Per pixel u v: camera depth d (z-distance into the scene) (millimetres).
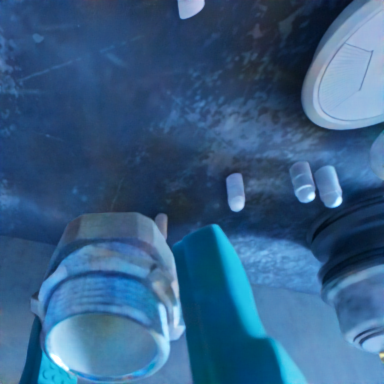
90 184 286
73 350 89
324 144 216
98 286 70
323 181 225
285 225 288
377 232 234
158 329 66
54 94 218
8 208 338
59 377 95
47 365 93
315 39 167
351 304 232
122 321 100
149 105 213
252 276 369
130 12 171
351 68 156
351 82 161
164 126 225
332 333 354
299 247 311
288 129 211
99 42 186
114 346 92
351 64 155
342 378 330
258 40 171
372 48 148
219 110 208
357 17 140
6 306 340
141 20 173
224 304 56
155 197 286
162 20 171
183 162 248
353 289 233
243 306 56
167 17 170
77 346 91
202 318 58
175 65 189
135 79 200
